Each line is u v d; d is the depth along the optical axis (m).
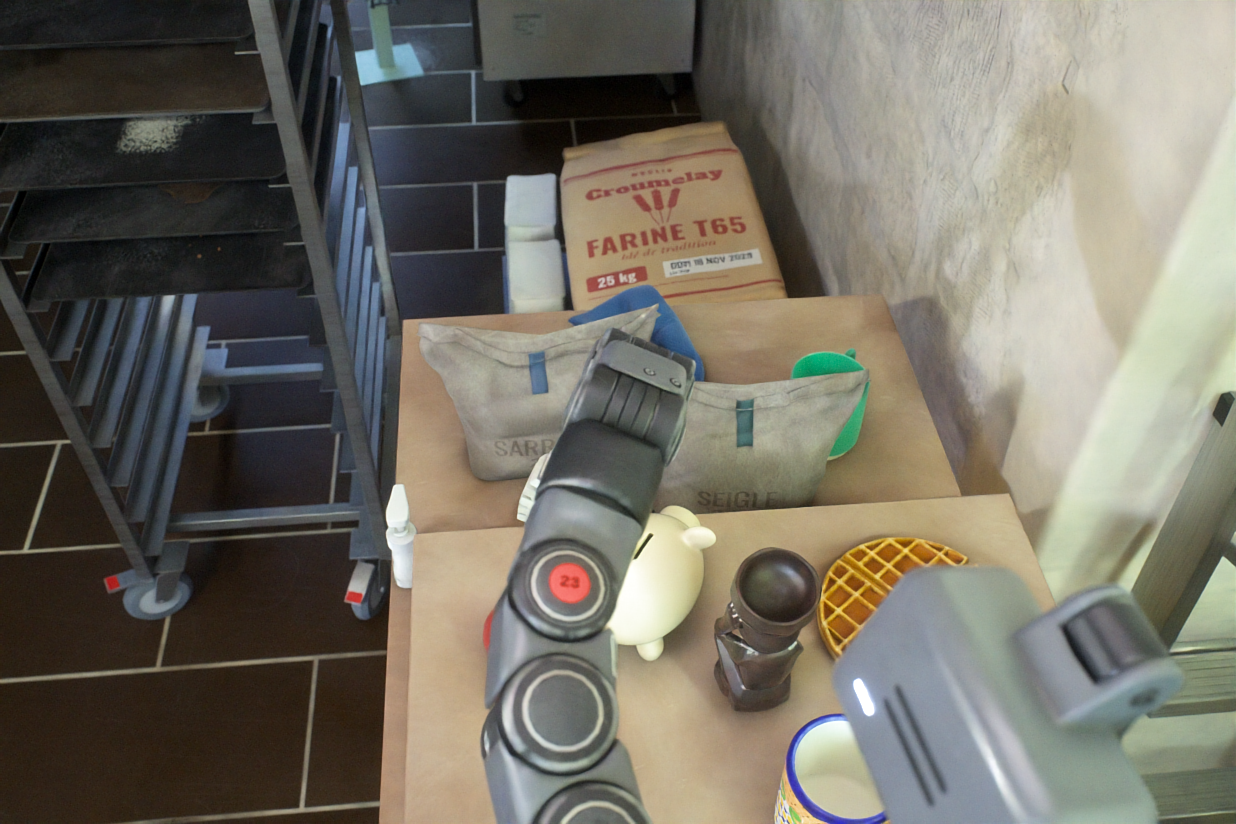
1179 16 0.978
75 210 1.666
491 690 0.511
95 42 1.399
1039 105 1.258
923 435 1.386
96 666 2.183
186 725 2.100
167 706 2.126
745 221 2.202
